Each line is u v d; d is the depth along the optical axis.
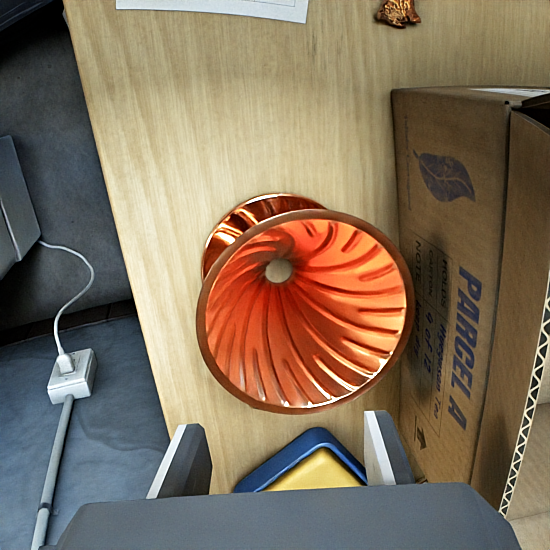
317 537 0.100
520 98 0.142
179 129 0.231
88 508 0.119
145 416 0.788
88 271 1.064
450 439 0.302
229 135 0.237
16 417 0.851
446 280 0.244
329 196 0.268
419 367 0.323
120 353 0.952
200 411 0.379
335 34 0.196
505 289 0.177
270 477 0.400
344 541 0.098
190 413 0.379
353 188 0.265
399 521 0.100
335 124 0.235
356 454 0.428
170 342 0.333
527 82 0.211
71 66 0.728
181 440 0.163
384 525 0.100
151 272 0.294
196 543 0.105
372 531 0.099
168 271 0.295
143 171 0.247
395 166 0.255
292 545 0.100
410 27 0.192
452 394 0.281
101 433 0.774
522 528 0.320
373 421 0.156
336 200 0.270
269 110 0.227
